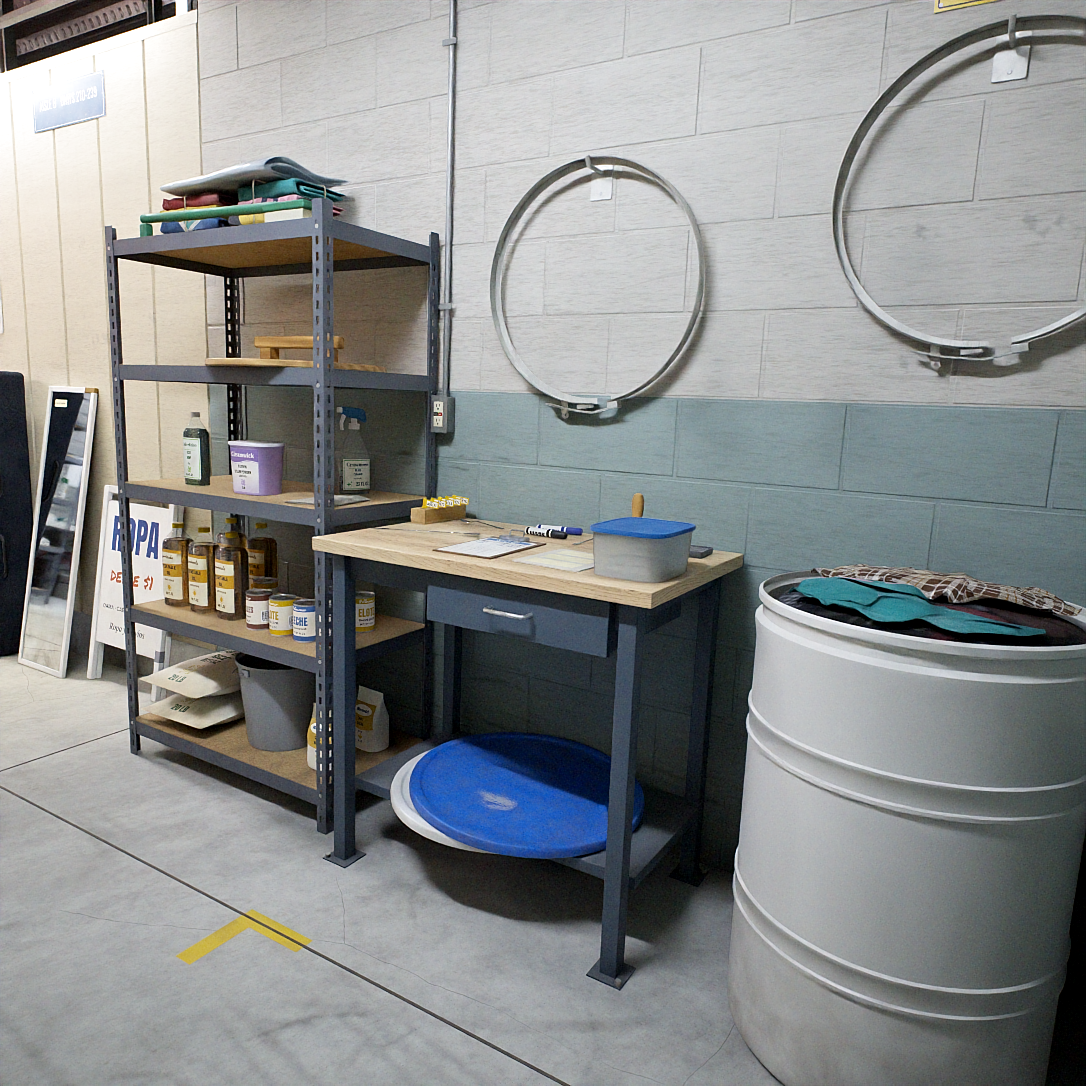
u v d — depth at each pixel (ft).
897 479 5.964
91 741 9.192
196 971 5.622
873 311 5.841
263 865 6.906
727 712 6.882
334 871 6.857
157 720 8.849
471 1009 5.365
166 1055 4.908
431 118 7.708
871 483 6.060
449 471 8.104
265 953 5.826
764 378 6.379
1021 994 4.325
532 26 7.037
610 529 5.358
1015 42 5.222
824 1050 4.584
